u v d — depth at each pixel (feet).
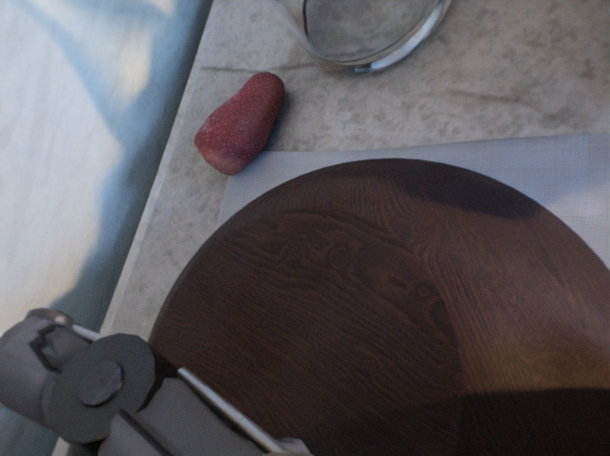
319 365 0.511
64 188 0.893
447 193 0.575
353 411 0.483
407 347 0.478
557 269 0.526
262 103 0.817
